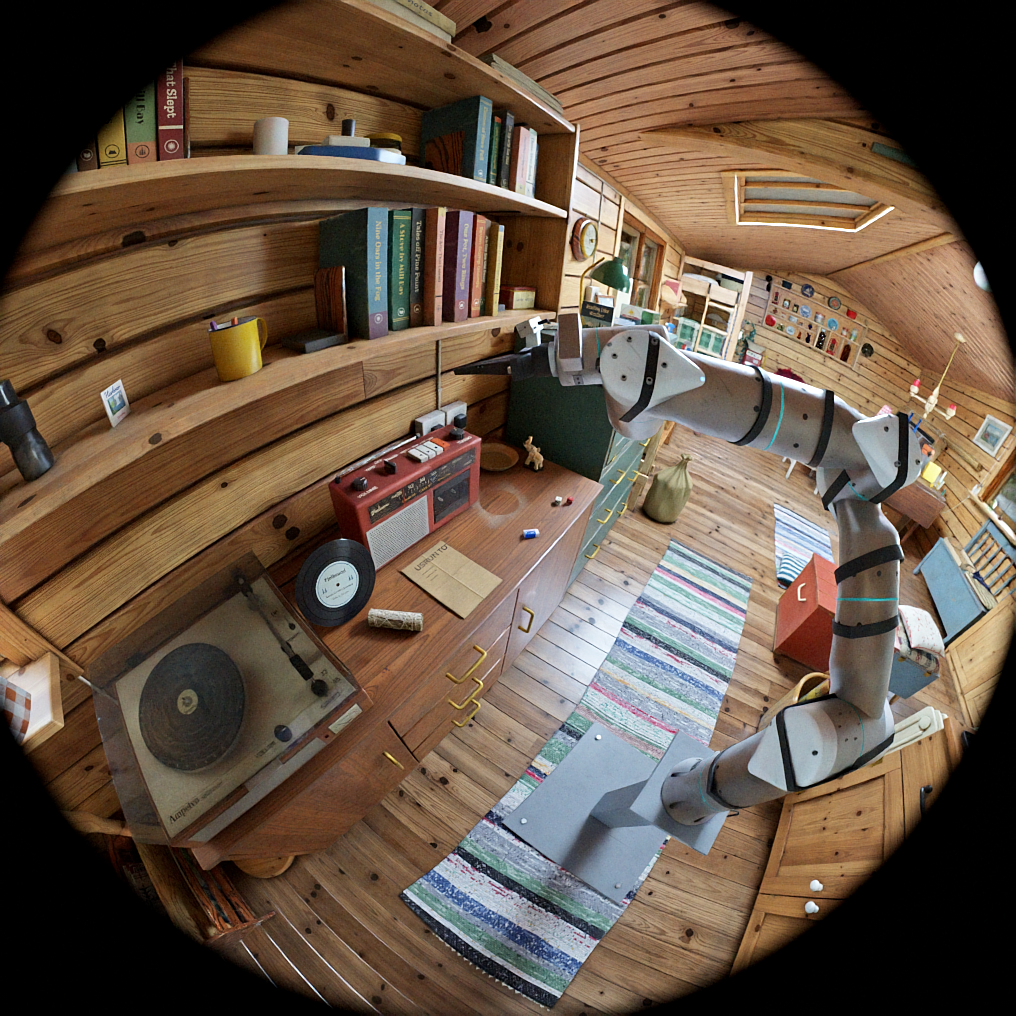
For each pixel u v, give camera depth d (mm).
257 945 317
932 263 806
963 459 1430
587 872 647
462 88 356
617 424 523
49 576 260
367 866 633
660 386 367
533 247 780
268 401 557
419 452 742
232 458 536
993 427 1047
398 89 344
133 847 323
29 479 167
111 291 235
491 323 664
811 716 255
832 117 302
